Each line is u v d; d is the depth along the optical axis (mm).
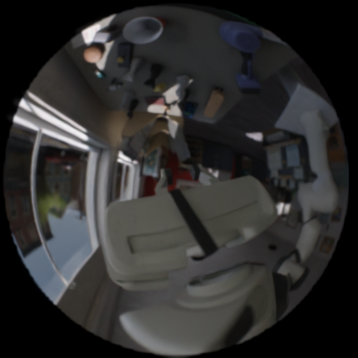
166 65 225
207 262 1726
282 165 1298
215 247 62
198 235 70
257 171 3180
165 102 458
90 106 373
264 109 956
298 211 1733
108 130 668
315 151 136
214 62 184
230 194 108
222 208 98
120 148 678
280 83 399
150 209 96
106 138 650
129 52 140
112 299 506
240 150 2953
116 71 222
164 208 98
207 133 2335
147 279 64
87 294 255
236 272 50
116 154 890
